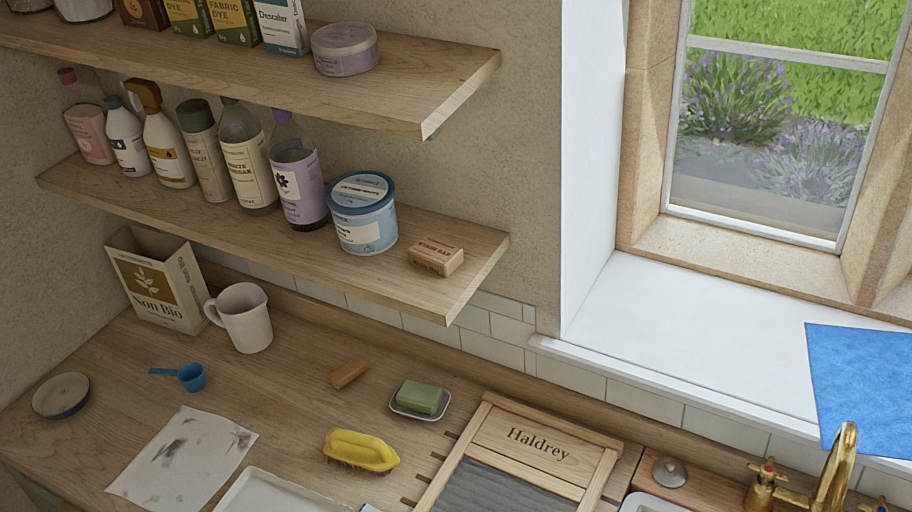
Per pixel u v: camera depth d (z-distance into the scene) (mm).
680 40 1433
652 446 1531
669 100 1507
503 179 1332
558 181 1273
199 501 1534
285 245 1425
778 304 1528
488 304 1543
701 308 1538
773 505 1416
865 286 1448
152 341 1904
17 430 1720
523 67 1174
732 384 1384
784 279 1544
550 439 1549
